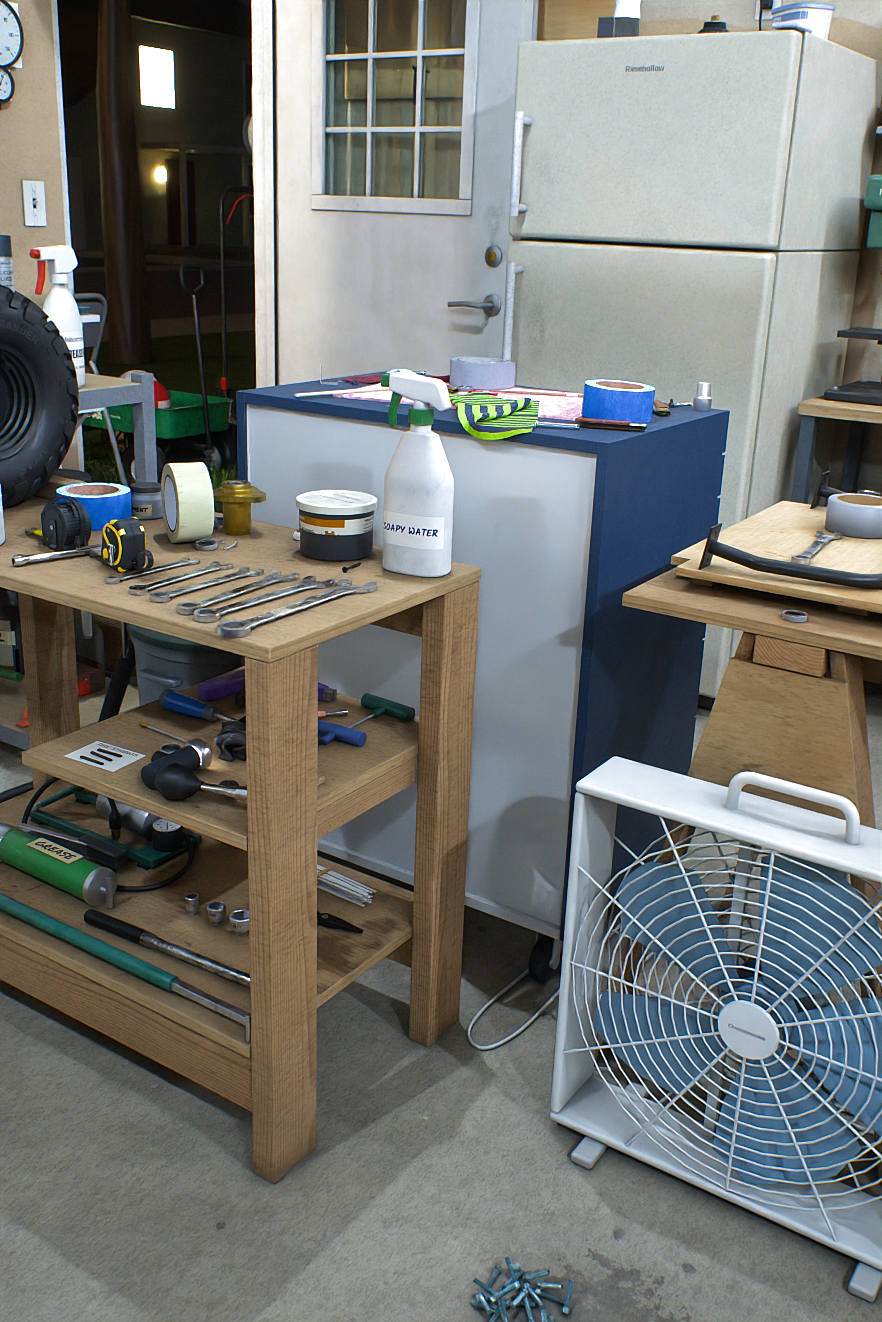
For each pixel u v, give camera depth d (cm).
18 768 285.2
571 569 187.4
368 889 197.3
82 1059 189.6
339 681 218.9
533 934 227.1
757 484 313.1
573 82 302.3
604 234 307.9
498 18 351.8
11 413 198.8
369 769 171.7
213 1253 155.5
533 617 193.3
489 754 204.8
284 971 158.0
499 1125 179.1
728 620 160.1
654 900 163.4
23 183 332.2
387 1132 177.0
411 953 198.2
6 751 293.7
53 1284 150.2
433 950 189.7
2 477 194.7
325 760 174.0
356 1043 195.6
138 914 191.1
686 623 217.5
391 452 200.2
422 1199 165.2
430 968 190.5
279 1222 160.6
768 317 294.7
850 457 357.0
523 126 312.3
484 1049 194.8
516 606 194.5
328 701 193.9
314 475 210.1
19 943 185.6
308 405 205.5
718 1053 165.5
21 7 321.4
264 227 426.0
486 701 202.4
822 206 309.3
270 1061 160.4
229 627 147.1
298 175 406.0
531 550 190.4
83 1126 175.9
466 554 197.2
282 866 152.8
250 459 217.1
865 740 160.9
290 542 186.4
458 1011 201.1
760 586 163.8
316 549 176.7
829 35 336.4
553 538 187.7
